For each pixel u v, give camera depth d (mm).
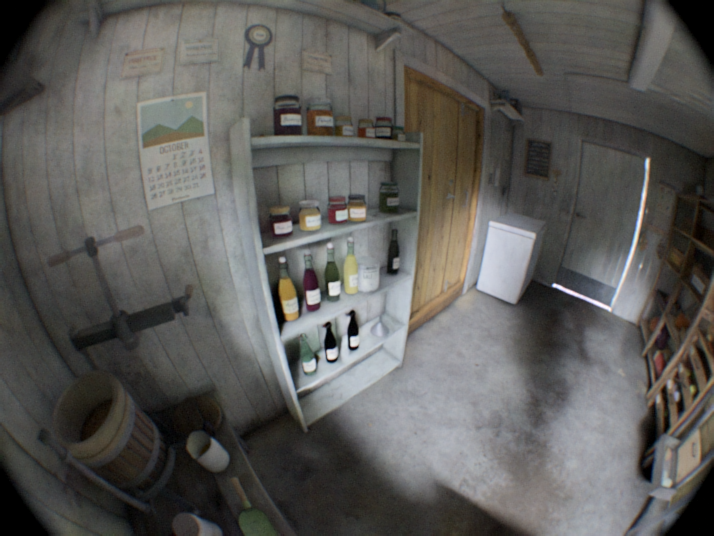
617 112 1101
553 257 2508
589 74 809
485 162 1997
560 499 556
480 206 2174
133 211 551
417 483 895
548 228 2475
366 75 933
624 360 1254
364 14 658
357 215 977
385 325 1446
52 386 277
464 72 1409
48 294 353
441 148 1569
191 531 263
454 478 888
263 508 474
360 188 1150
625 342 1443
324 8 601
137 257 599
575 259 2308
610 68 582
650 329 1286
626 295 1728
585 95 1162
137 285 619
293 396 1027
